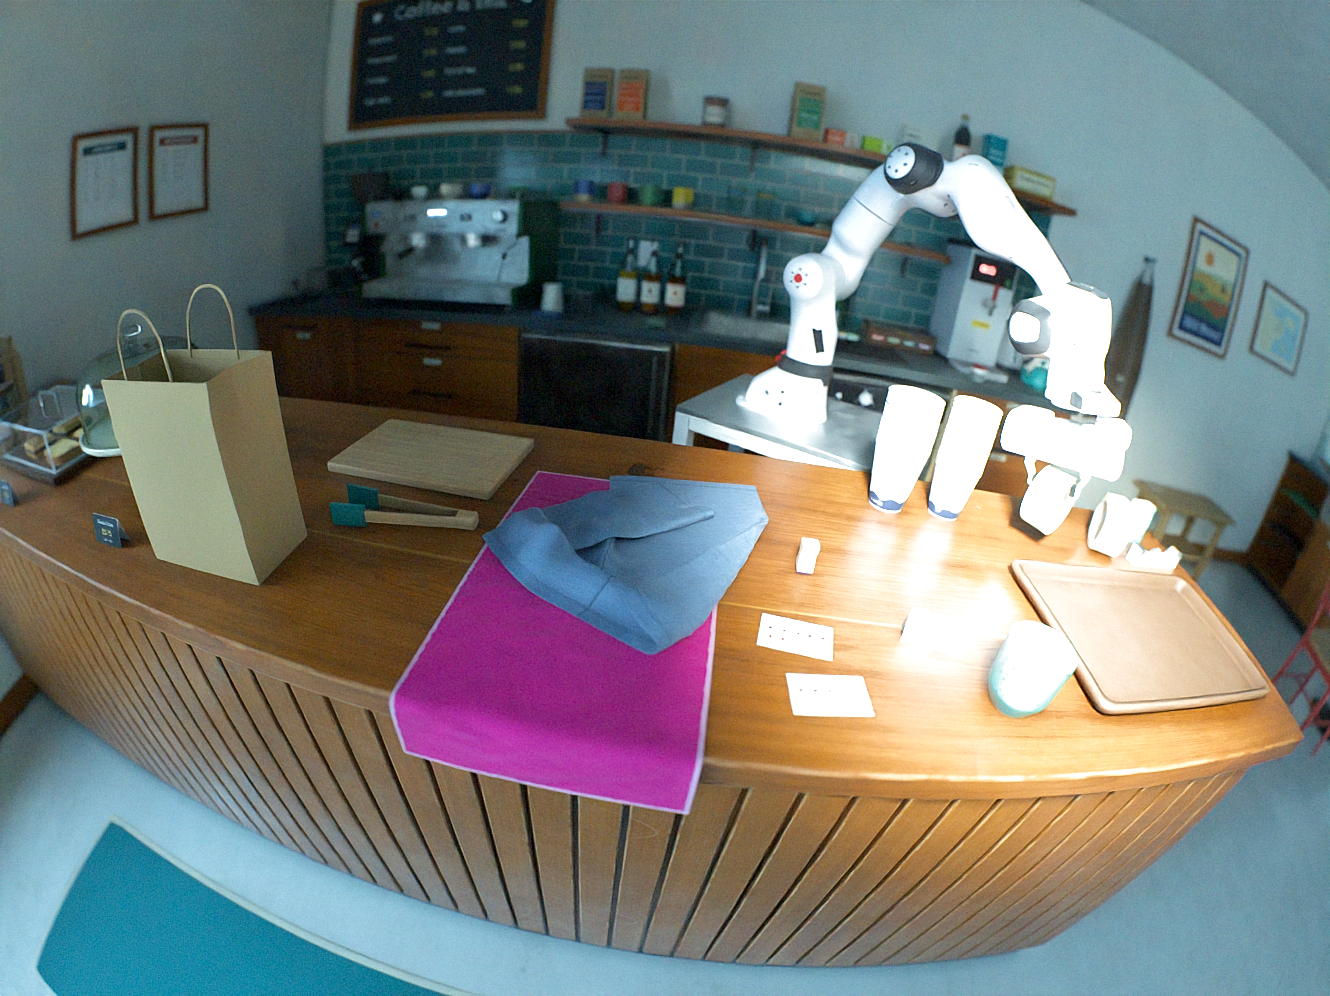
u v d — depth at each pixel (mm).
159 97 1223
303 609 563
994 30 1672
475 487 807
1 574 726
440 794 670
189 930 742
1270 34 584
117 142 1123
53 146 844
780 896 686
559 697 510
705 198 2259
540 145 2218
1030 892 664
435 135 2226
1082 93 1709
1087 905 715
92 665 751
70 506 645
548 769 486
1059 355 683
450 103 2140
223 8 1282
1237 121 1444
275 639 516
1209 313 2019
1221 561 2658
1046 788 446
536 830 658
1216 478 2433
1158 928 826
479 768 504
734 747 477
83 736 1064
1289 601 2064
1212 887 862
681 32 1918
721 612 644
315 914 908
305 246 2397
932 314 2320
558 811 623
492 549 703
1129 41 1480
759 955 841
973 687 552
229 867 934
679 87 2042
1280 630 1975
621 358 2013
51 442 757
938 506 885
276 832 905
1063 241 2074
